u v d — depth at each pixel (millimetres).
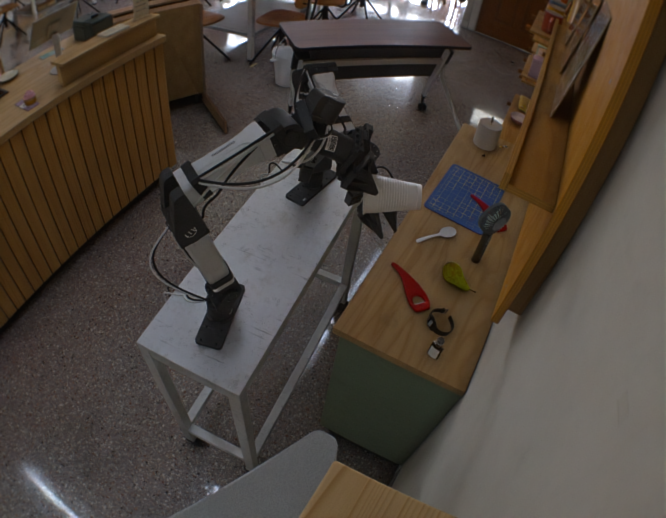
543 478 355
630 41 444
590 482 264
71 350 1915
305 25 2661
